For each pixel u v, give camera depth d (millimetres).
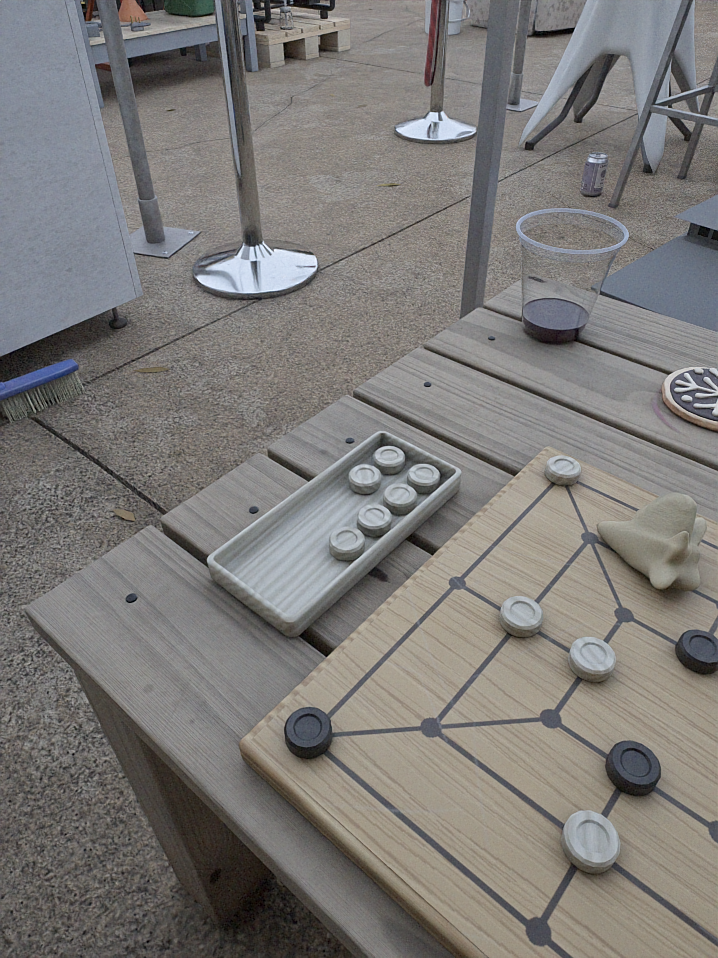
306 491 467
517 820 303
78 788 774
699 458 514
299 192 2189
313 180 2272
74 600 418
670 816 304
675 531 395
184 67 3589
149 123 2803
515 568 412
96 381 1391
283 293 1659
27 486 1155
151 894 693
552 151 2474
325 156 2460
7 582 1000
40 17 1137
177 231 1948
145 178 1782
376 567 435
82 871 710
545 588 400
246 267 1682
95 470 1184
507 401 568
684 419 546
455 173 2310
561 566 413
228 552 429
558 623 382
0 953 657
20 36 1126
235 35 1409
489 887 284
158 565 438
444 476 488
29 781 781
